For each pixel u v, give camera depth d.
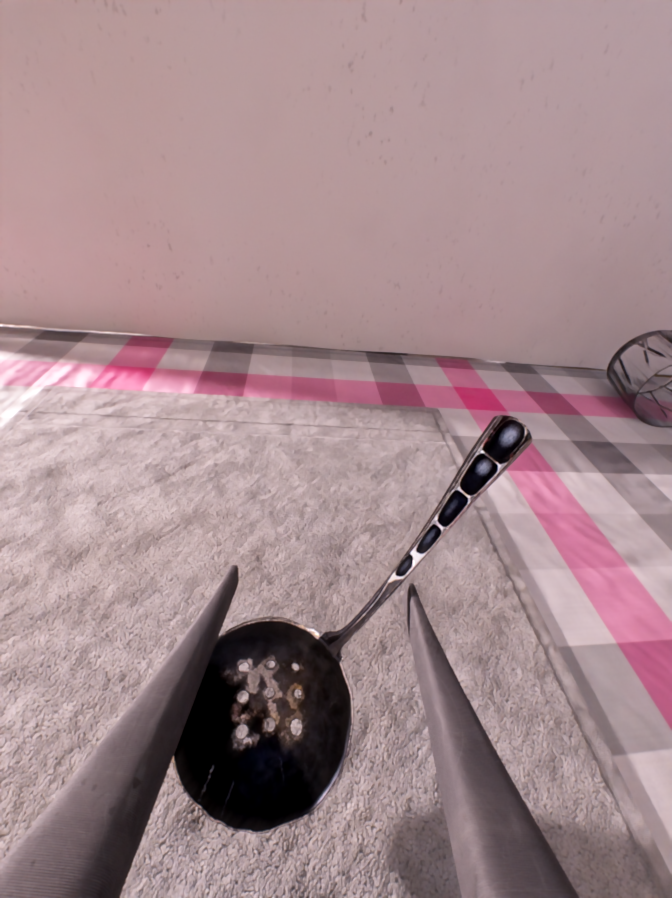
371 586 0.217
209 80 0.297
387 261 0.407
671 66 0.314
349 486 0.280
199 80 0.296
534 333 0.483
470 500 0.173
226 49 0.288
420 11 0.281
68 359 0.376
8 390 0.324
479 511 0.276
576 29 0.296
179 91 0.299
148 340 0.430
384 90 0.311
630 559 0.260
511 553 0.251
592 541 0.269
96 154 0.324
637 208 0.389
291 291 0.423
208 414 0.329
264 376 0.398
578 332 0.487
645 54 0.309
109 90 0.296
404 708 0.170
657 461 0.363
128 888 0.120
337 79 0.305
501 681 0.184
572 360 0.519
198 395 0.350
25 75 0.286
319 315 0.444
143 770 0.082
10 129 0.306
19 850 0.067
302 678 0.151
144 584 0.201
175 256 0.382
